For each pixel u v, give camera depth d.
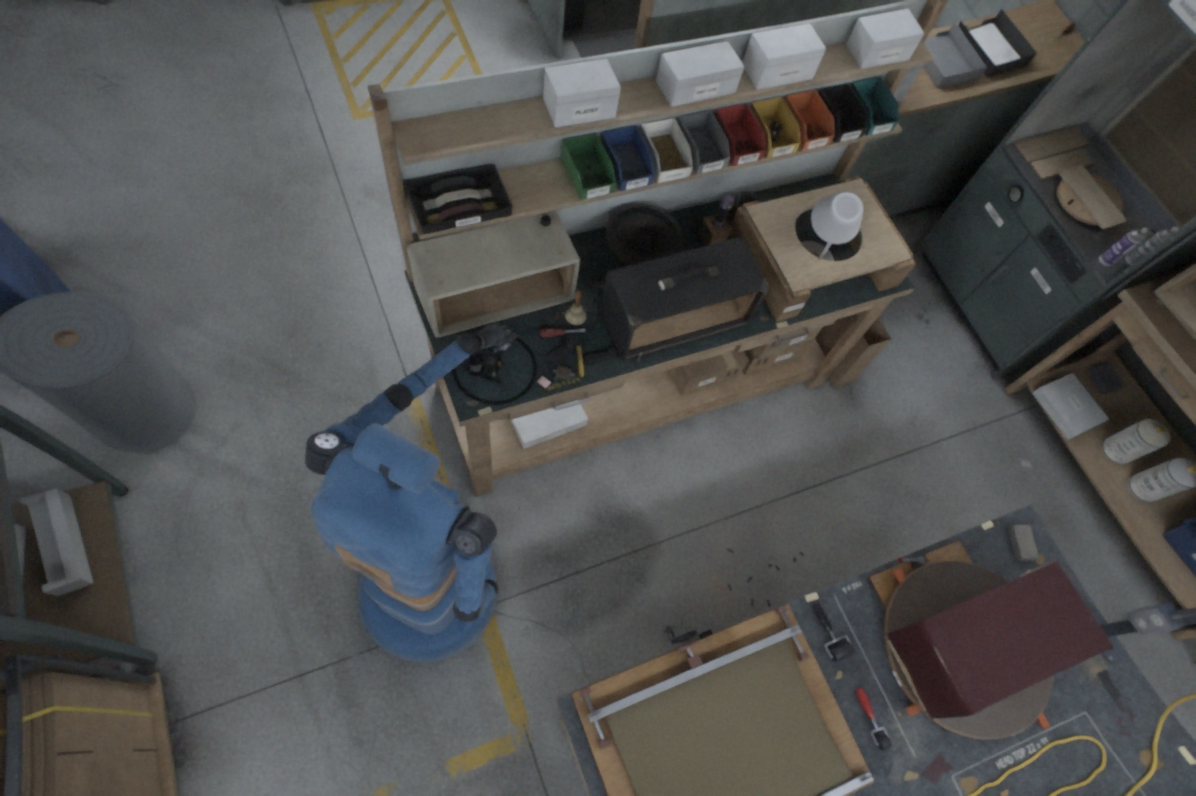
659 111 2.309
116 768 2.485
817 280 2.814
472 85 2.136
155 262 3.640
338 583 3.153
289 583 3.126
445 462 3.437
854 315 3.773
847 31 2.529
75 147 3.830
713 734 2.277
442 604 2.731
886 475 3.742
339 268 3.774
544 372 2.680
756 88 2.406
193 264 3.665
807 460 3.713
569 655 3.166
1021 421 3.992
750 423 3.753
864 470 3.736
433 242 2.535
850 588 2.554
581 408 3.395
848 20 2.486
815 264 2.844
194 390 3.407
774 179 3.146
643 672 2.322
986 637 2.235
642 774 2.181
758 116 2.638
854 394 3.912
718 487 3.583
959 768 2.363
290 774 2.847
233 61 4.209
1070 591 2.335
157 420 3.123
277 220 3.836
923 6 2.574
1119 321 3.343
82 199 3.720
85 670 2.424
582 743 2.234
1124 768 2.442
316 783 2.847
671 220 2.869
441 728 2.984
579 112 2.200
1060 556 2.720
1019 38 3.718
